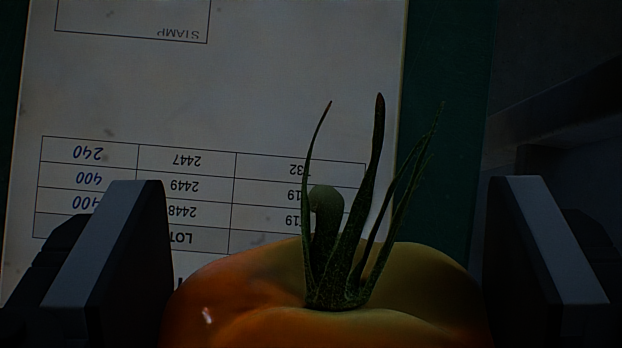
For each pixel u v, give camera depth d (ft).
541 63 3.687
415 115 1.096
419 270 0.413
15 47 1.070
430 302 0.403
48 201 1.053
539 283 0.297
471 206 1.093
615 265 0.332
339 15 1.093
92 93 1.066
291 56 1.085
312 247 0.399
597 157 1.986
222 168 1.069
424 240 1.086
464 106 1.101
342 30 1.091
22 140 1.056
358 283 0.412
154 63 1.073
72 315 0.293
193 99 1.073
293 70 1.084
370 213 1.077
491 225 0.393
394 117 1.088
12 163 1.054
